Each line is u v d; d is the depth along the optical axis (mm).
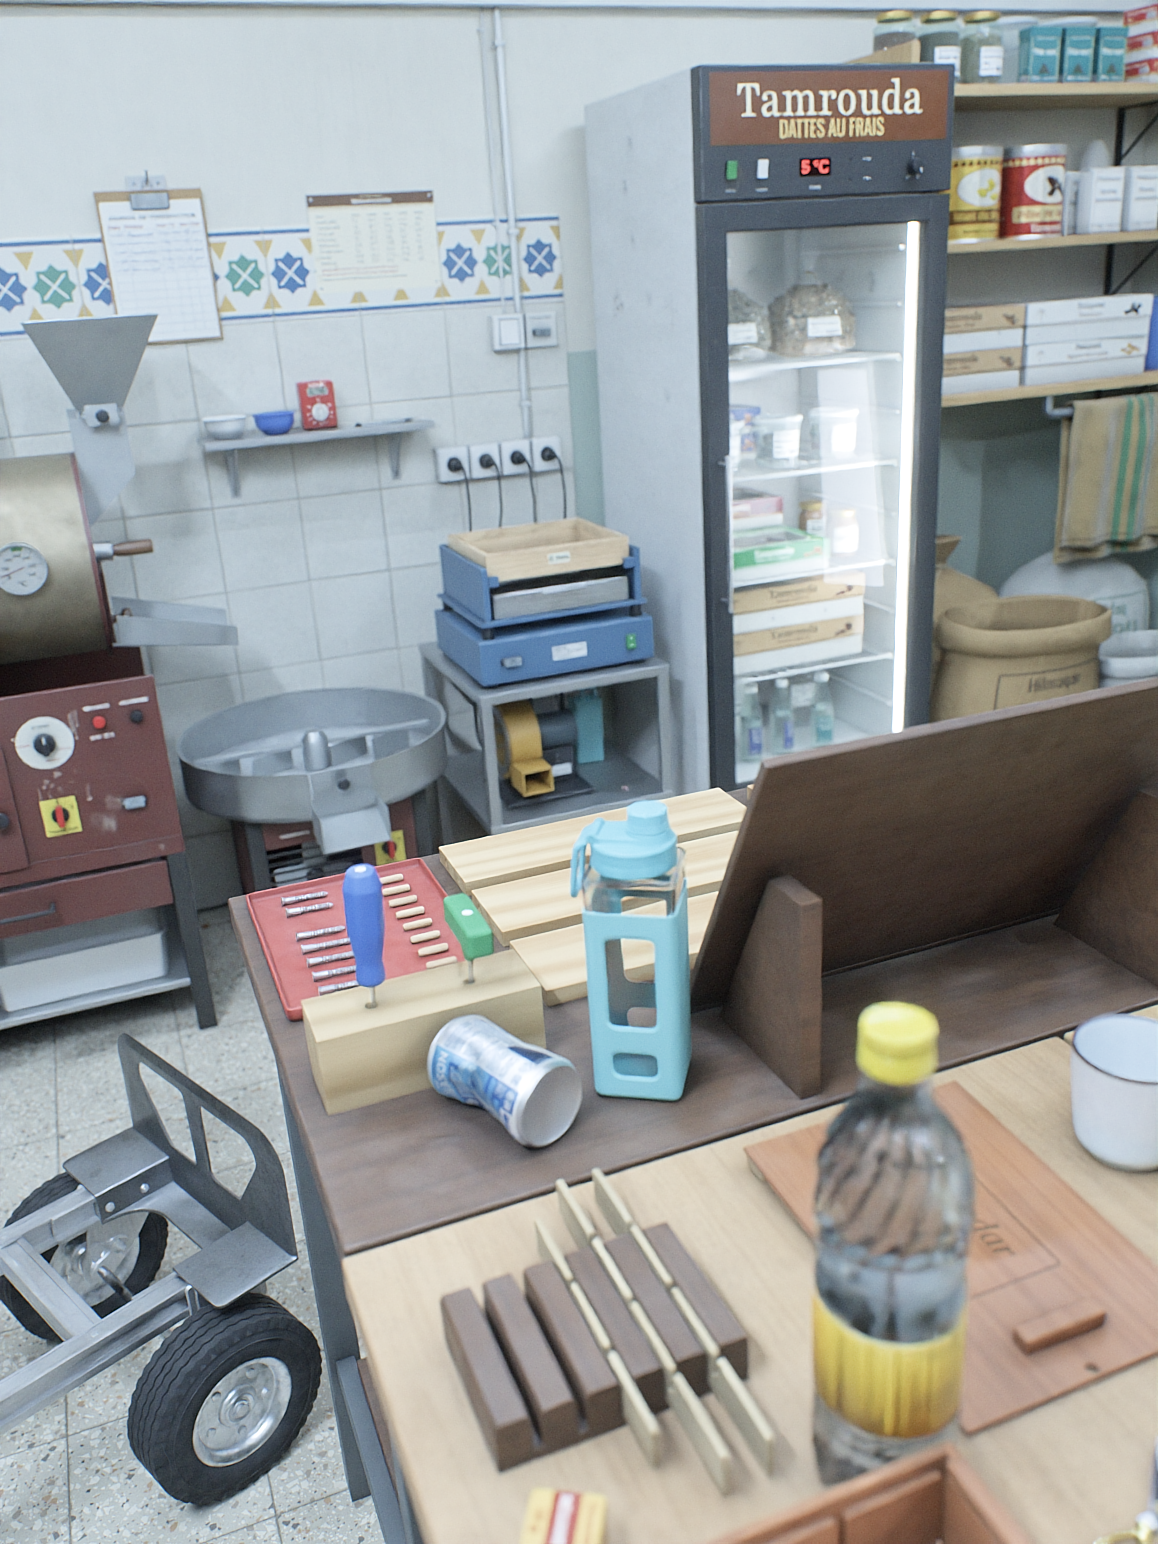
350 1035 1039
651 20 3088
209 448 2878
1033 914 1271
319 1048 1032
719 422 2766
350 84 2891
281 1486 1729
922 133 2731
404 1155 1001
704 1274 865
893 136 2709
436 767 2899
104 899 2636
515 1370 769
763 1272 863
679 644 3099
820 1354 670
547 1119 997
